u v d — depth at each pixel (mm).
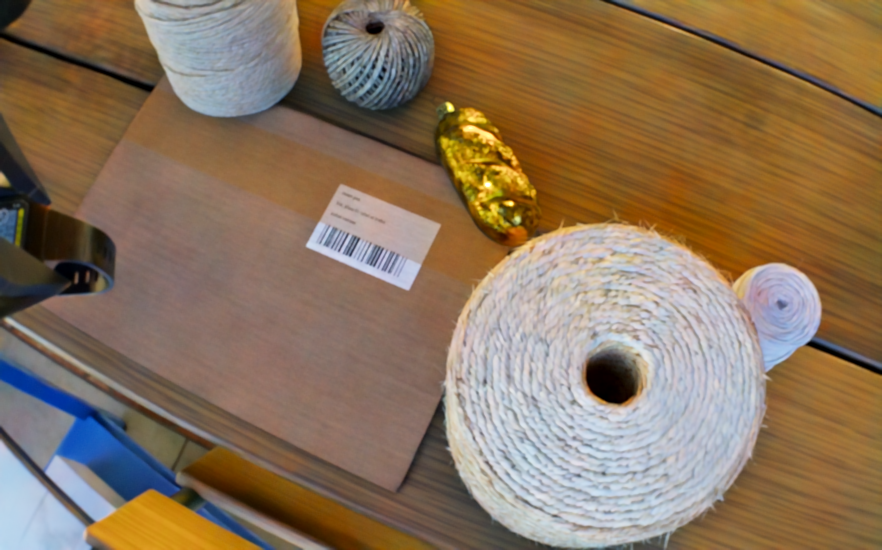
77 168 544
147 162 540
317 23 593
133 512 412
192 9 441
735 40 594
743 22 602
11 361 855
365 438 468
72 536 469
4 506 472
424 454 470
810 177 547
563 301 374
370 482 463
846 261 522
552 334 367
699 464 345
